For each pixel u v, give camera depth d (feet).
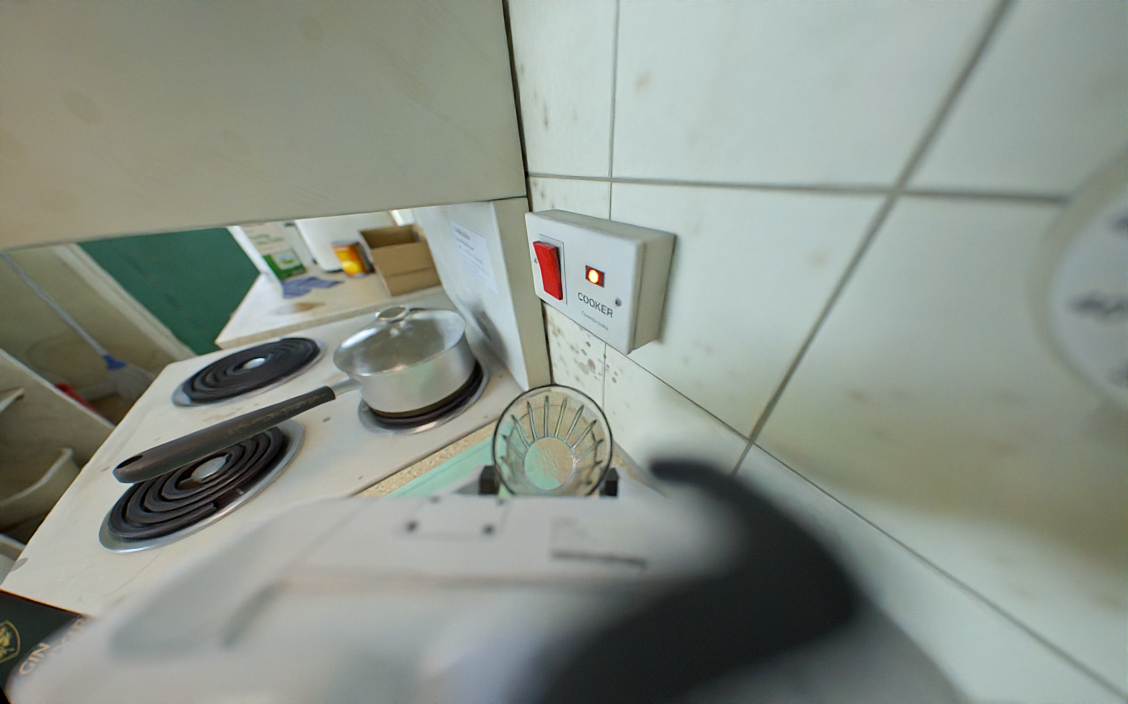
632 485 0.472
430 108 0.740
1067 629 0.349
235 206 0.629
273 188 0.648
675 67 0.472
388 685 0.172
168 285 5.869
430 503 0.349
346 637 0.208
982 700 0.451
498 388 1.568
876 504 0.469
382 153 0.725
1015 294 0.293
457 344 1.376
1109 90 0.224
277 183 0.648
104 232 0.553
